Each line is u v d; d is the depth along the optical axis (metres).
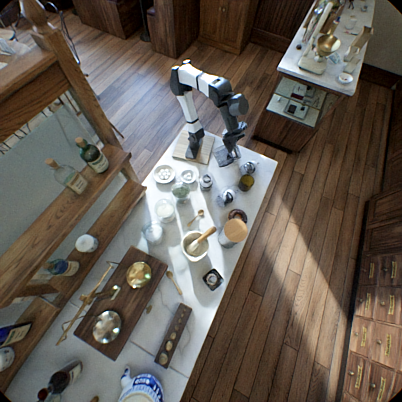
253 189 1.071
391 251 1.522
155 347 0.760
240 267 1.776
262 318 1.617
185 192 0.976
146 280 0.774
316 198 2.110
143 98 2.600
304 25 1.818
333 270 1.806
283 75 1.628
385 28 2.457
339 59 1.650
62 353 0.739
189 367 0.740
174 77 0.791
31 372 0.711
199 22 3.099
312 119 1.955
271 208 2.034
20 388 0.689
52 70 0.372
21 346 0.560
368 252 1.724
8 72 0.326
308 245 1.892
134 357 0.744
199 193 1.044
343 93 1.537
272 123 2.068
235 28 2.803
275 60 3.098
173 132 2.385
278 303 1.669
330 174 2.249
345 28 1.861
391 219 1.661
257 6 2.864
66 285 0.630
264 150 2.343
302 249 1.872
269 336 1.567
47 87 0.377
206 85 0.706
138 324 0.788
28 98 0.357
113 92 2.618
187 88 0.863
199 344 0.771
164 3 2.415
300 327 1.604
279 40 3.064
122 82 2.707
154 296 0.832
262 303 1.663
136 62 2.901
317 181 2.200
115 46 3.031
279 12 2.808
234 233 0.776
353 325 1.532
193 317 0.808
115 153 0.576
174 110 2.538
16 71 0.328
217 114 2.547
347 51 1.633
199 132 1.023
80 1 2.918
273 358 1.510
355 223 2.012
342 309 1.676
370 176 2.265
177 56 2.961
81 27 3.186
